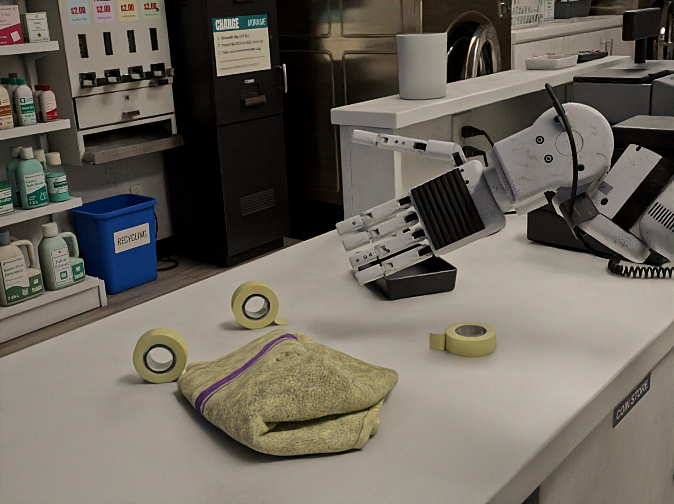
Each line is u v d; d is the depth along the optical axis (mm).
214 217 4102
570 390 804
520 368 855
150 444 746
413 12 3761
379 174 1314
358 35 3984
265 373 739
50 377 891
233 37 3896
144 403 823
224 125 3952
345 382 719
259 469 698
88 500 667
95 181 4004
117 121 3751
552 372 842
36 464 723
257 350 829
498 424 749
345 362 814
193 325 1012
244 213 4149
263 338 854
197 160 4067
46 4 3494
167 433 763
